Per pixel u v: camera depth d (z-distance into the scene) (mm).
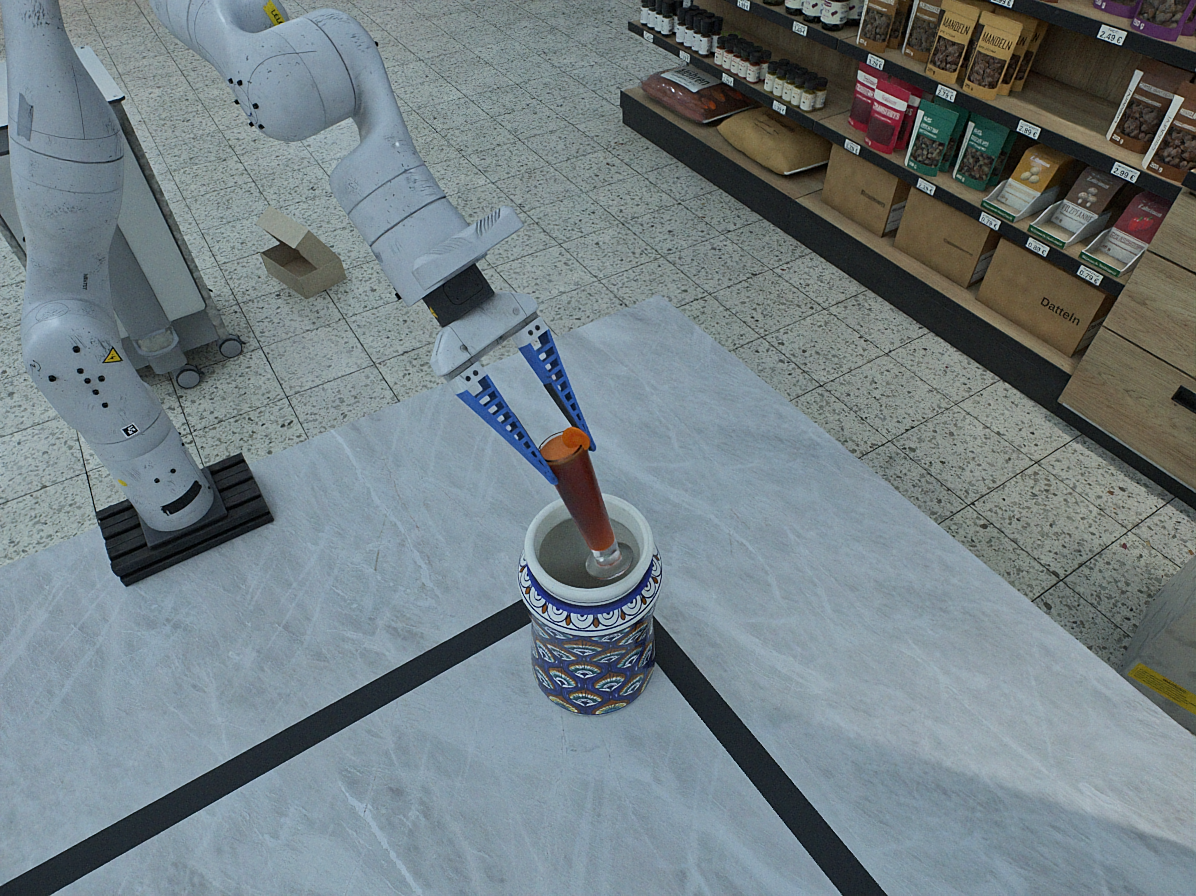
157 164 3570
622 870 794
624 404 1266
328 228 3187
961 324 2566
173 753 878
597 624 755
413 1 5089
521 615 998
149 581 1036
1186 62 1847
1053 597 1972
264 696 924
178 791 849
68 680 939
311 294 2856
